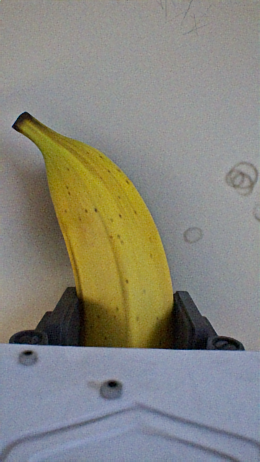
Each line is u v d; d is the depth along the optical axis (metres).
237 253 0.148
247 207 0.148
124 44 0.153
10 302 0.155
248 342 0.147
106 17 0.154
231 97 0.149
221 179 0.149
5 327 0.155
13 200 0.156
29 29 0.157
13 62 0.158
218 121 0.149
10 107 0.157
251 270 0.147
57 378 0.053
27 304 0.155
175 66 0.151
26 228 0.155
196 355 0.063
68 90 0.155
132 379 0.054
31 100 0.156
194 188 0.150
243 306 0.147
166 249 0.150
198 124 0.150
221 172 0.149
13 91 0.157
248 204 0.148
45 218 0.155
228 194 0.149
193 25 0.151
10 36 0.158
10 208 0.156
